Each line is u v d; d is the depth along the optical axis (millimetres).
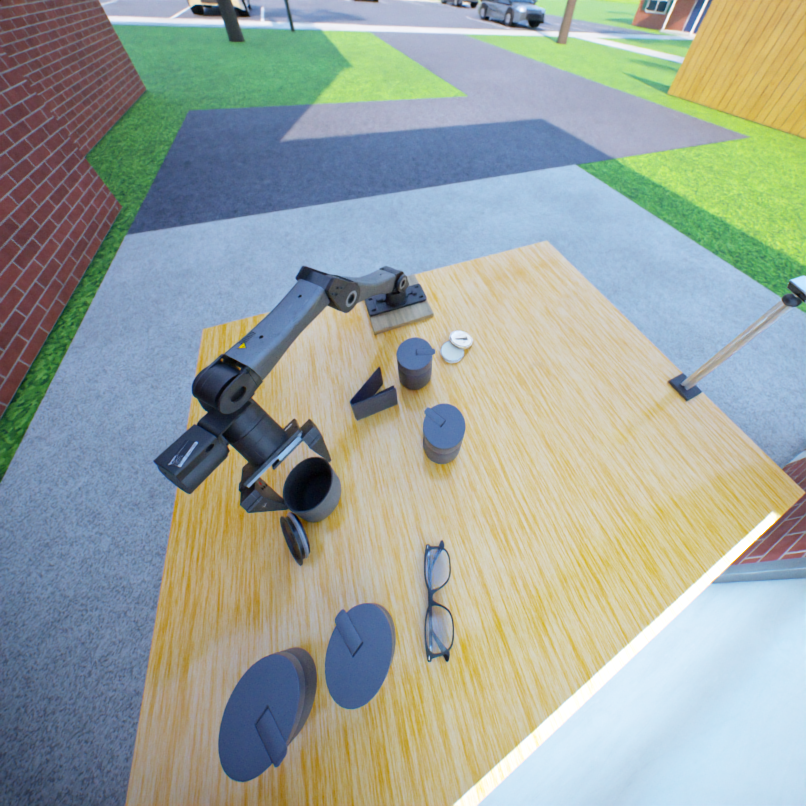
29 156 1846
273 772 416
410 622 521
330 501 576
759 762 387
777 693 456
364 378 828
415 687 474
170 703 449
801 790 338
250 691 392
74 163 2181
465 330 964
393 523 613
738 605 702
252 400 524
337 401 780
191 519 598
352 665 412
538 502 654
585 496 668
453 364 876
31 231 1744
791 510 983
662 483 695
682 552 611
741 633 614
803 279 596
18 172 1753
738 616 667
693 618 759
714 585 844
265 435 509
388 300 975
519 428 761
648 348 961
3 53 1842
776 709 435
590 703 691
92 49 3727
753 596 699
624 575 581
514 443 736
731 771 396
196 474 435
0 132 1706
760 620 616
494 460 707
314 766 421
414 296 1017
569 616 538
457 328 968
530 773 602
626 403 826
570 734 637
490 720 457
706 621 717
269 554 569
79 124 3202
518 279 1148
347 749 432
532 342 948
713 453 749
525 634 520
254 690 393
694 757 441
